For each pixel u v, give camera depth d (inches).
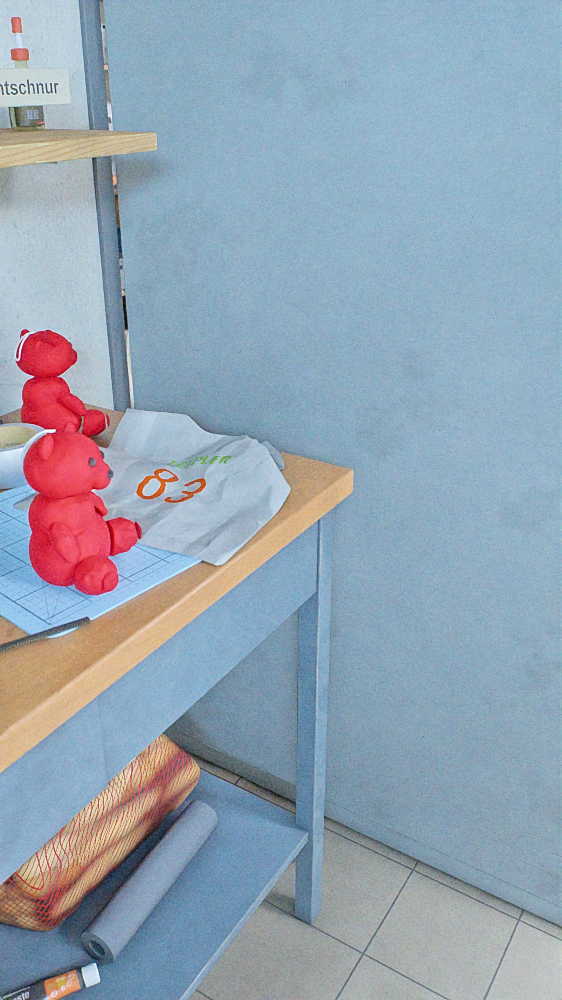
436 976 54.57
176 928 48.12
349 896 60.01
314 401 52.07
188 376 56.72
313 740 50.80
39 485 31.92
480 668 52.89
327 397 51.45
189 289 53.97
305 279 49.21
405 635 55.10
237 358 53.98
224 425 56.64
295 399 52.77
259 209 49.10
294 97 45.39
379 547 53.57
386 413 49.67
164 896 50.02
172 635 33.40
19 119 43.90
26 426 44.29
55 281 53.19
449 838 59.82
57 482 31.72
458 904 59.37
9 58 46.49
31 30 47.25
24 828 29.57
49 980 44.28
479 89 40.27
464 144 41.60
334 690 60.40
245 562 36.90
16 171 48.71
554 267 41.52
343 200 46.12
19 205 49.46
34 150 36.83
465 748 55.96
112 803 50.29
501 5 38.39
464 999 53.17
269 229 49.24
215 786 57.81
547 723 51.75
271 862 52.19
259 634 41.74
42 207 50.93
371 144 44.11
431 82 41.32
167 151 50.96
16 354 45.82
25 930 47.98
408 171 43.60
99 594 33.09
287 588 43.15
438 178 42.91
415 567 52.67
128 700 33.60
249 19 45.07
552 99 38.74
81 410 46.60
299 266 49.10
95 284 56.20
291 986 54.02
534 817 55.02
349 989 53.82
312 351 50.80
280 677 62.88
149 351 57.75
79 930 47.99
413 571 52.87
